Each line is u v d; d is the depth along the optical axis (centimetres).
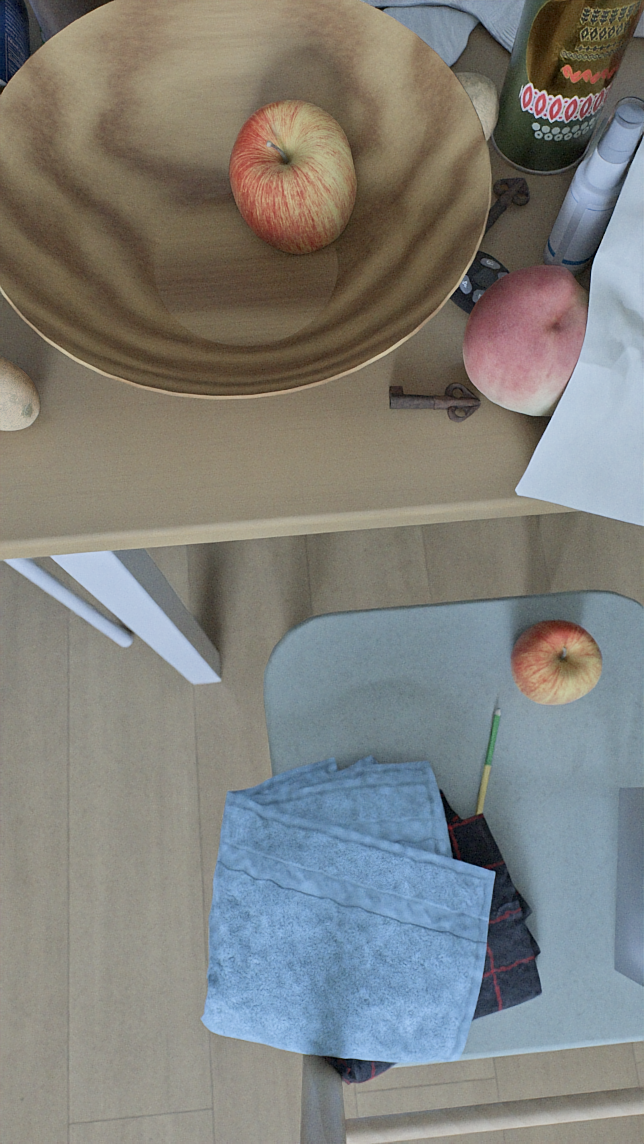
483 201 40.5
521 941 62.3
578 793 68.0
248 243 48.9
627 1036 62.7
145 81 46.5
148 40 45.5
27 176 43.2
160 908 106.9
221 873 61.2
